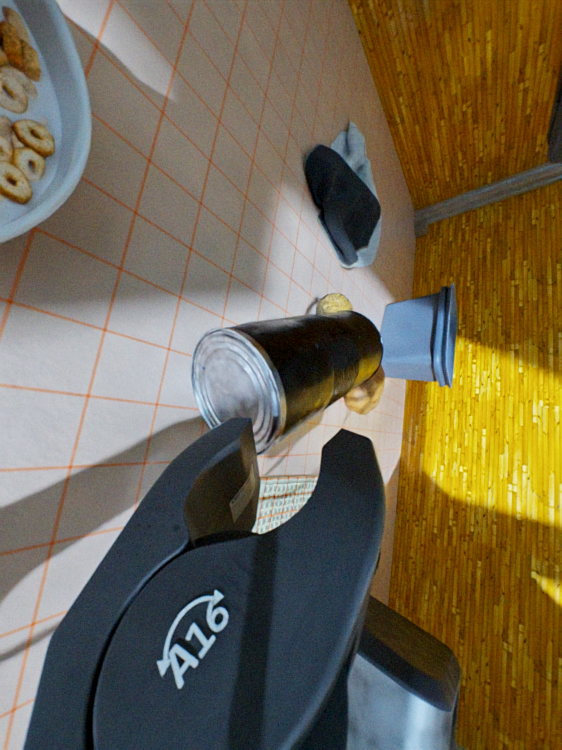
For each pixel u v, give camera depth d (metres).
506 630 0.539
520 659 0.517
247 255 0.262
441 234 0.800
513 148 0.611
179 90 0.200
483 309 0.688
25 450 0.138
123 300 0.174
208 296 0.226
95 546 0.164
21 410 0.136
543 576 0.522
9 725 0.133
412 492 0.710
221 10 0.229
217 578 0.064
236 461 0.123
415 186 0.750
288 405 0.159
